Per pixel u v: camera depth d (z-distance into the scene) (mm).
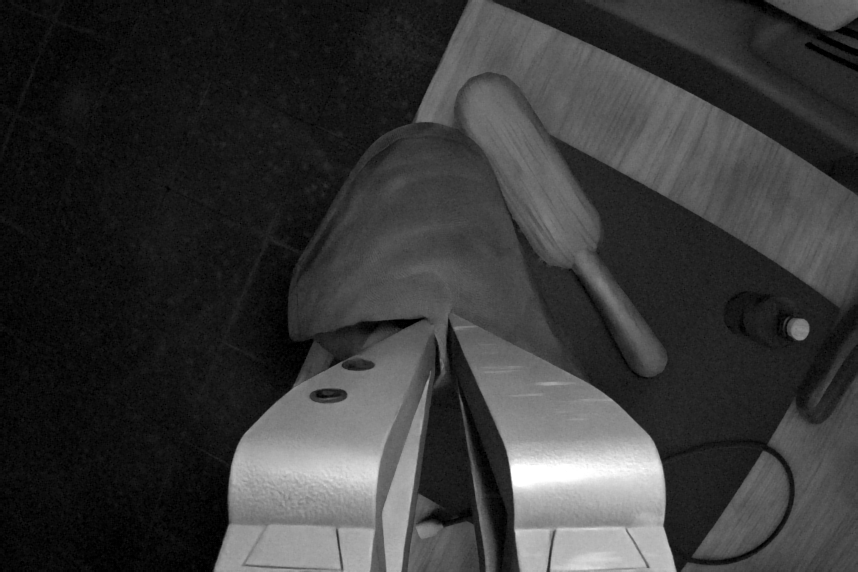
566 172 424
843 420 466
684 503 488
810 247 457
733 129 457
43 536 1611
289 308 217
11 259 1525
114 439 1532
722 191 463
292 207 1409
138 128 1439
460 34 477
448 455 510
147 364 1497
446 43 1326
